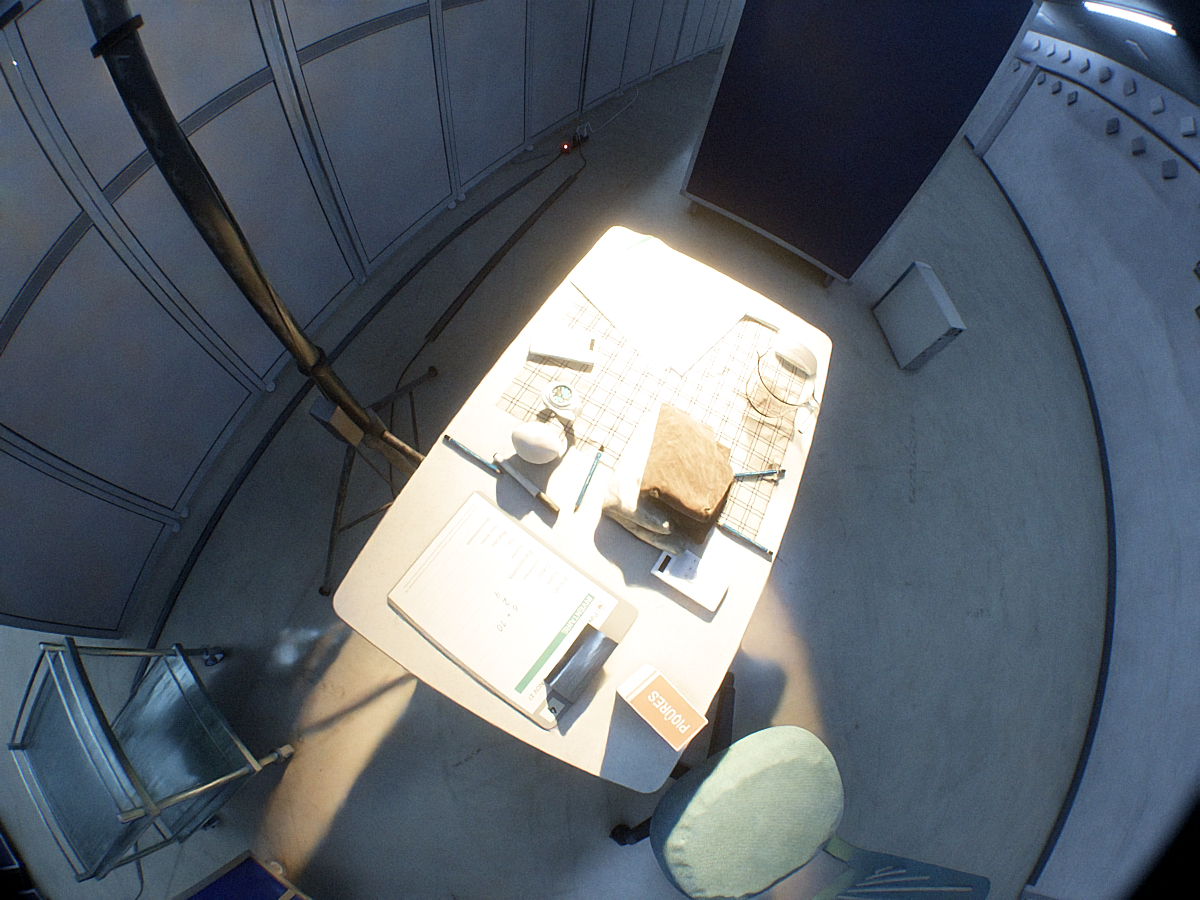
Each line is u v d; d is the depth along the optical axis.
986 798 0.831
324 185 1.188
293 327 0.442
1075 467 1.757
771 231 1.834
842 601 1.308
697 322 0.806
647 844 0.918
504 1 1.212
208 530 1.188
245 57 0.584
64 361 0.522
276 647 1.074
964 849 0.701
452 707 1.086
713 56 3.833
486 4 1.157
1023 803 0.730
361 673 1.091
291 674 1.046
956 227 2.815
